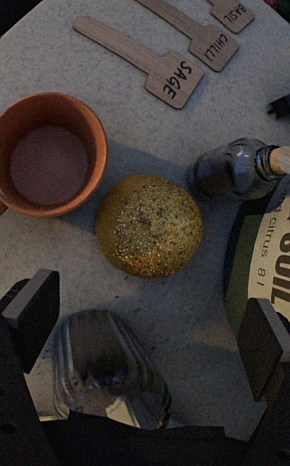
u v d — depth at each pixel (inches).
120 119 9.12
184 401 9.82
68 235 8.74
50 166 8.41
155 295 9.48
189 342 9.83
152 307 9.46
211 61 9.87
